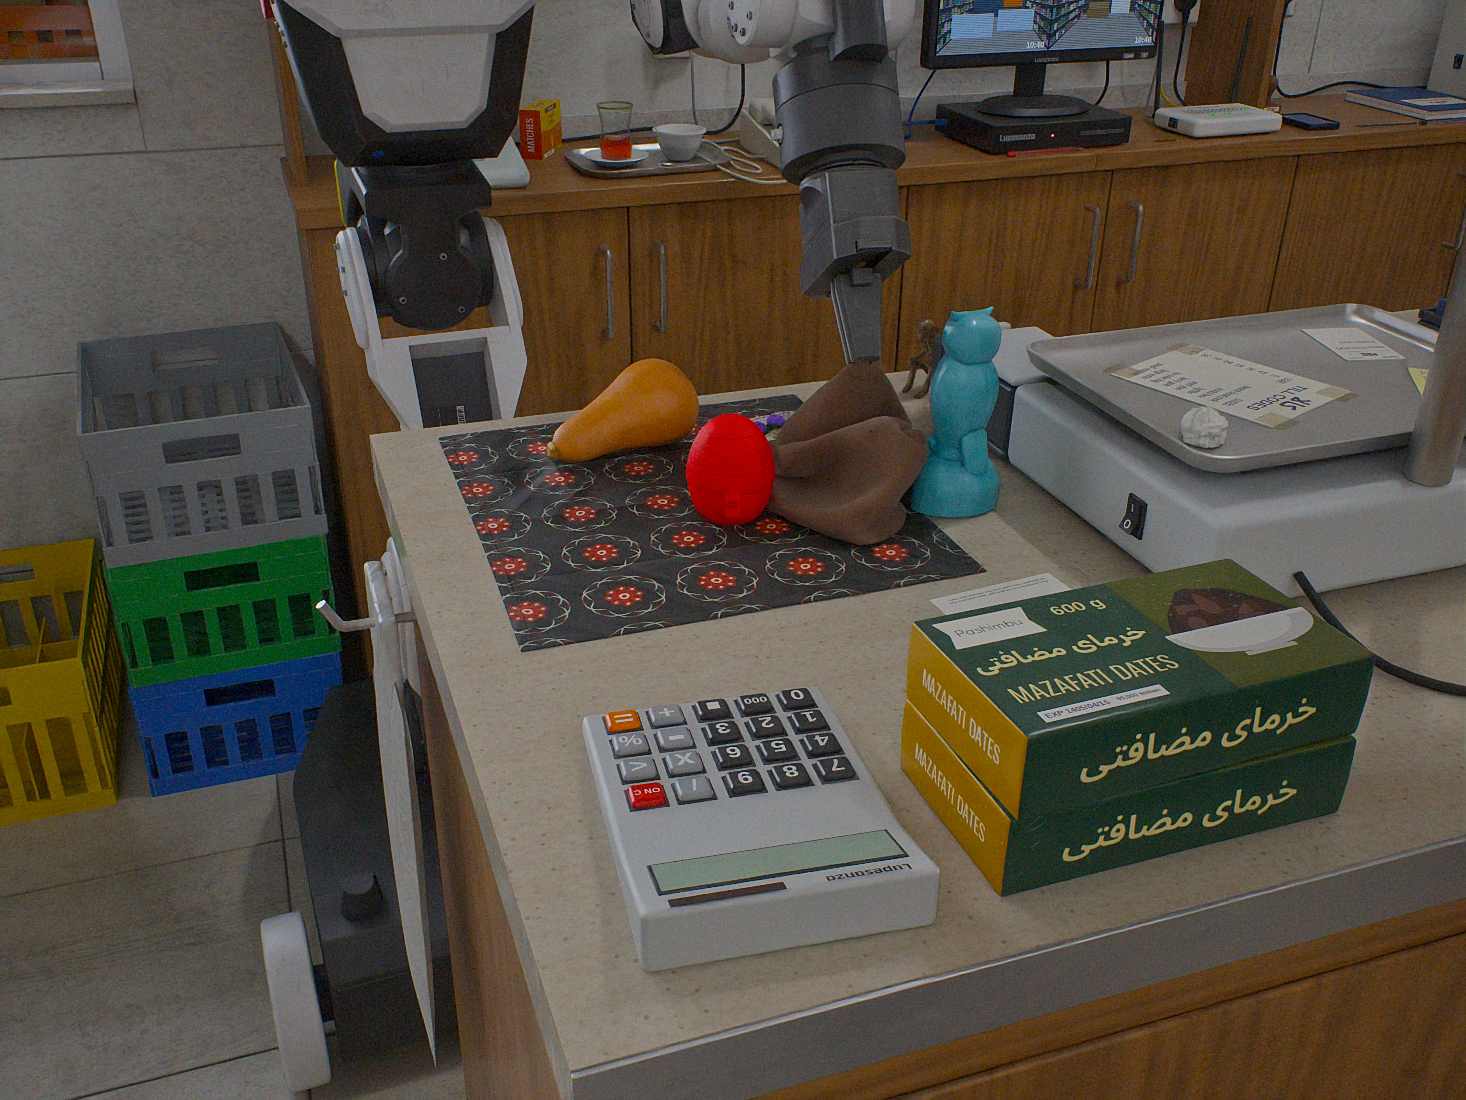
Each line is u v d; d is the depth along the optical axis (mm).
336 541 2492
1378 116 2558
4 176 2058
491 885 862
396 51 1304
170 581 1976
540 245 2028
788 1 944
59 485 2285
